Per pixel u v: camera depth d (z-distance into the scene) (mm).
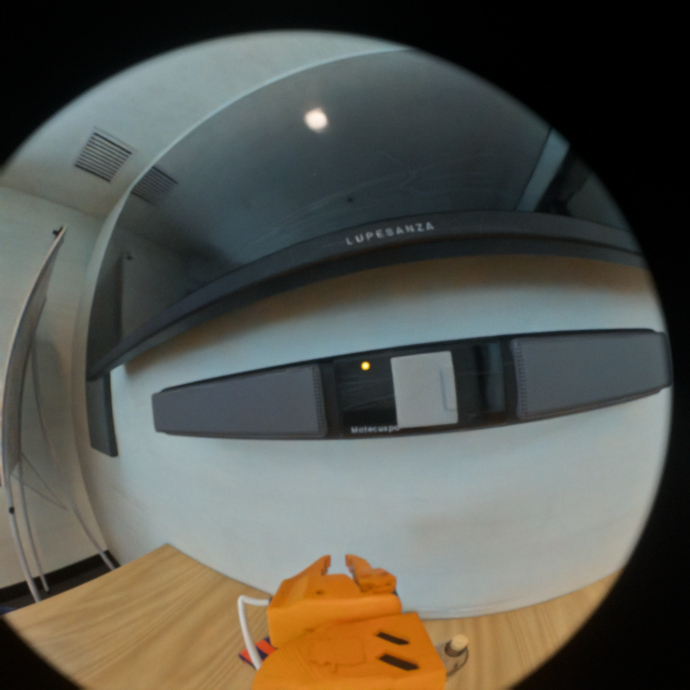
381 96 70
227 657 119
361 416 120
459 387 96
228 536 279
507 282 127
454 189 73
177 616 175
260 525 250
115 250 308
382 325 186
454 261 150
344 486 203
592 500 70
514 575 107
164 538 381
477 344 90
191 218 175
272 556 245
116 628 112
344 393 124
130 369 401
